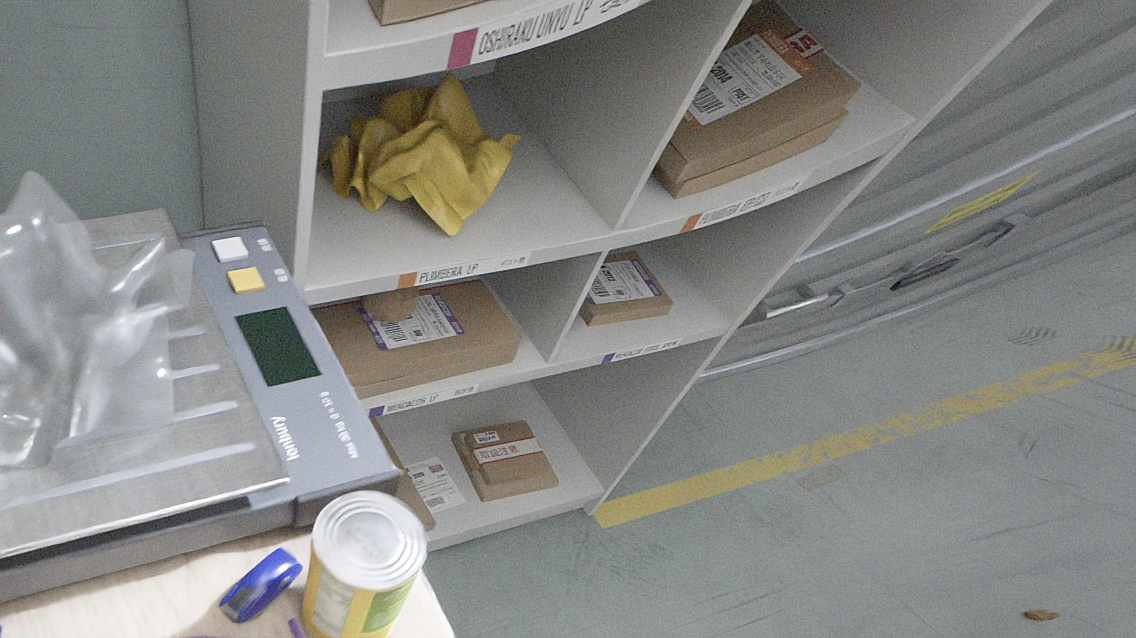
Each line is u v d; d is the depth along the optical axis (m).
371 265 0.852
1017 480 1.871
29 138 0.937
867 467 1.885
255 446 0.494
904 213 1.748
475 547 1.665
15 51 0.875
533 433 1.713
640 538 1.719
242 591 0.500
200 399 0.510
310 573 0.458
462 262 0.872
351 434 0.545
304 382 0.566
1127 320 2.095
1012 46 1.503
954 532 1.794
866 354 2.080
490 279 1.208
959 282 2.110
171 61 0.924
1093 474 1.876
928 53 1.012
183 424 0.498
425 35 0.639
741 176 0.982
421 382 1.081
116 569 0.507
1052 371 2.032
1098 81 1.690
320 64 0.616
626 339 1.178
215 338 0.540
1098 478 1.871
